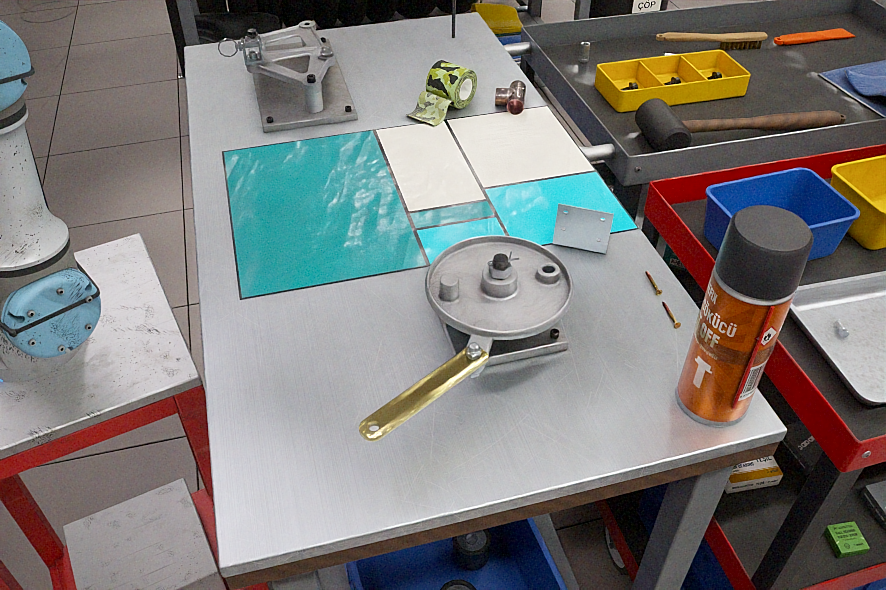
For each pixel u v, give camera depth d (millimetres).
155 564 1220
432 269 774
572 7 3590
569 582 1360
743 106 1291
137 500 1305
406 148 1032
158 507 1296
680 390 710
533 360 757
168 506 1297
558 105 2919
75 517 1640
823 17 1563
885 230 983
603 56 1422
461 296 752
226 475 660
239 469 664
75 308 736
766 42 1473
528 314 734
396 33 1294
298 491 648
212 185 972
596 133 1182
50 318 720
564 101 1279
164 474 1722
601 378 740
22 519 1238
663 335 782
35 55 3245
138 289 986
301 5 2966
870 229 992
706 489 793
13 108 625
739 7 1503
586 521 1642
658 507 1361
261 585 1206
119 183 2548
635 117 1212
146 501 1304
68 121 2841
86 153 2682
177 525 1271
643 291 830
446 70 1083
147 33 3392
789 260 568
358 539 622
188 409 903
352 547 628
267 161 1010
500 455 676
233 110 1108
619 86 1330
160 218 2407
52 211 2436
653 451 678
